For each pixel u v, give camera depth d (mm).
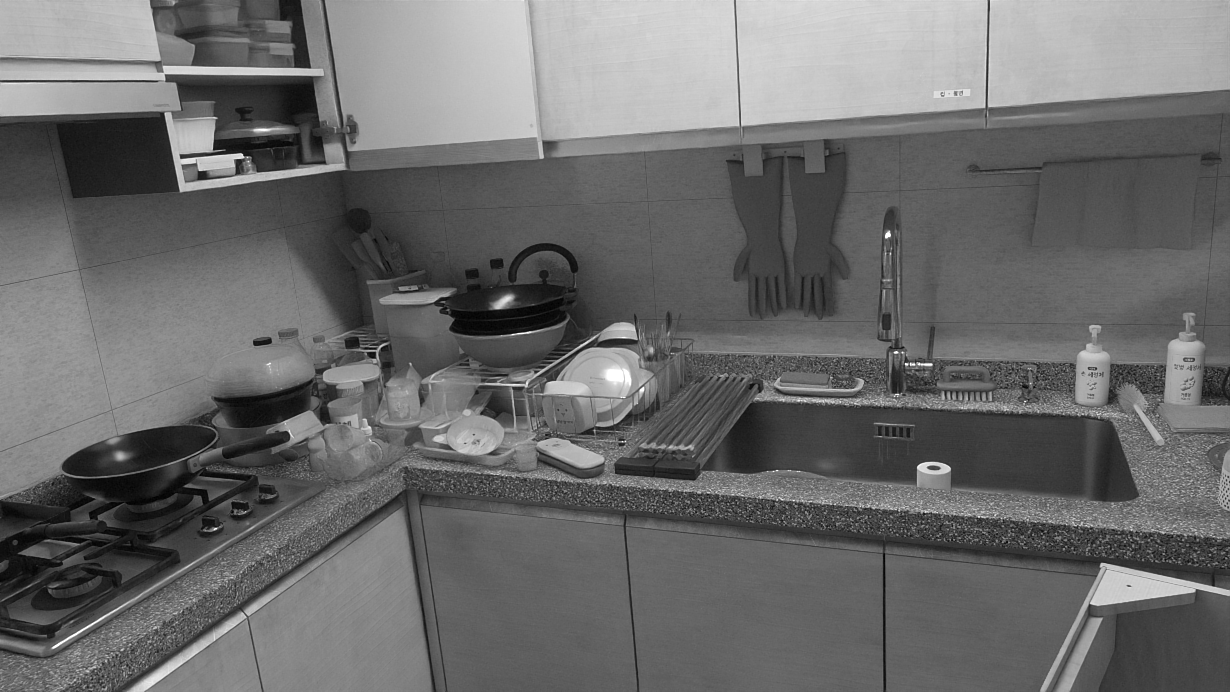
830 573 1580
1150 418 1779
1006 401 1940
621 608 1769
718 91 1785
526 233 2380
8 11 1372
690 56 1788
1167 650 1181
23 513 1598
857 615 1582
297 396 1944
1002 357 2010
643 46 1818
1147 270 1858
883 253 1780
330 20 2028
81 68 1500
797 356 2181
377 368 2201
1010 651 1495
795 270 2113
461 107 1961
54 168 1771
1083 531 1381
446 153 2004
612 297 2334
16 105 1356
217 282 2152
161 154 1686
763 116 1765
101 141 1735
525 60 1876
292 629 1599
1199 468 1541
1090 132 1832
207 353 2129
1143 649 1200
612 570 1754
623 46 1834
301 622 1620
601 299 2347
